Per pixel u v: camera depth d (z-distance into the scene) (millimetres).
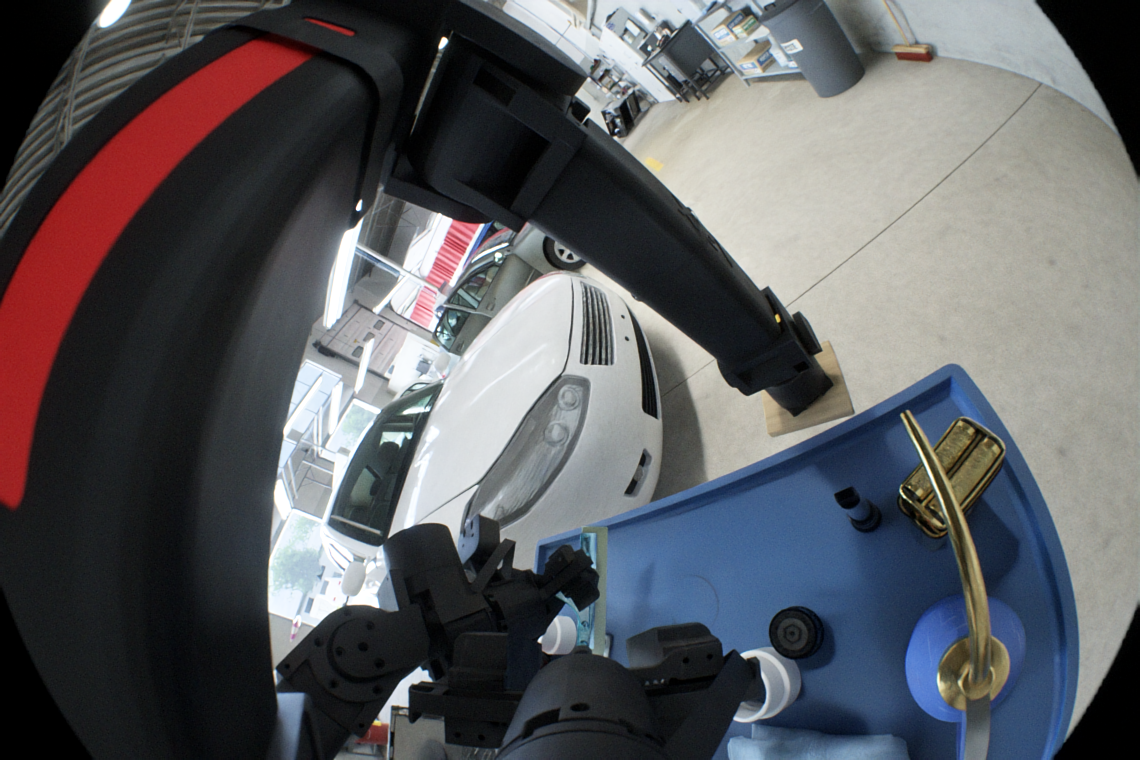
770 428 314
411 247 10887
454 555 235
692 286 169
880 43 977
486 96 91
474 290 4898
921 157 808
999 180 499
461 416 1393
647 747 54
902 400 205
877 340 854
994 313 526
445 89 92
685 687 114
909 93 865
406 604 182
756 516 297
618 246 151
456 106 95
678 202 154
